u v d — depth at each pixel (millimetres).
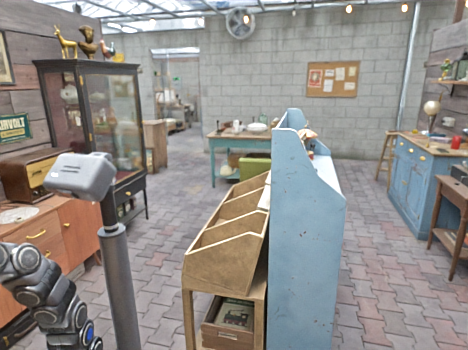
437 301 2036
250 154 4788
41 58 2262
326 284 1253
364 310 1968
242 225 1459
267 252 1649
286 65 5440
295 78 5467
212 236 1521
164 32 5814
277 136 1120
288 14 5188
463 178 2243
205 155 6129
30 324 1840
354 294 2117
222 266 1296
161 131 5016
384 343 1720
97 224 2343
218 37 5590
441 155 2538
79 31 2467
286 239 1237
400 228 3032
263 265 1534
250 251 1238
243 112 5892
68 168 483
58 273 550
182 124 9451
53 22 2348
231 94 5847
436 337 1754
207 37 5641
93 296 2138
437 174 2606
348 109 5400
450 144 2882
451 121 3176
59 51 2421
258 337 1363
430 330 1805
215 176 4257
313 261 1236
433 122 3510
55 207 1925
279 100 5653
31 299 503
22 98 2129
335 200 1137
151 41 5931
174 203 3742
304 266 1254
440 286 2182
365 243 2765
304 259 1244
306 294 1291
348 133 5520
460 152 2571
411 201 3028
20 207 1921
